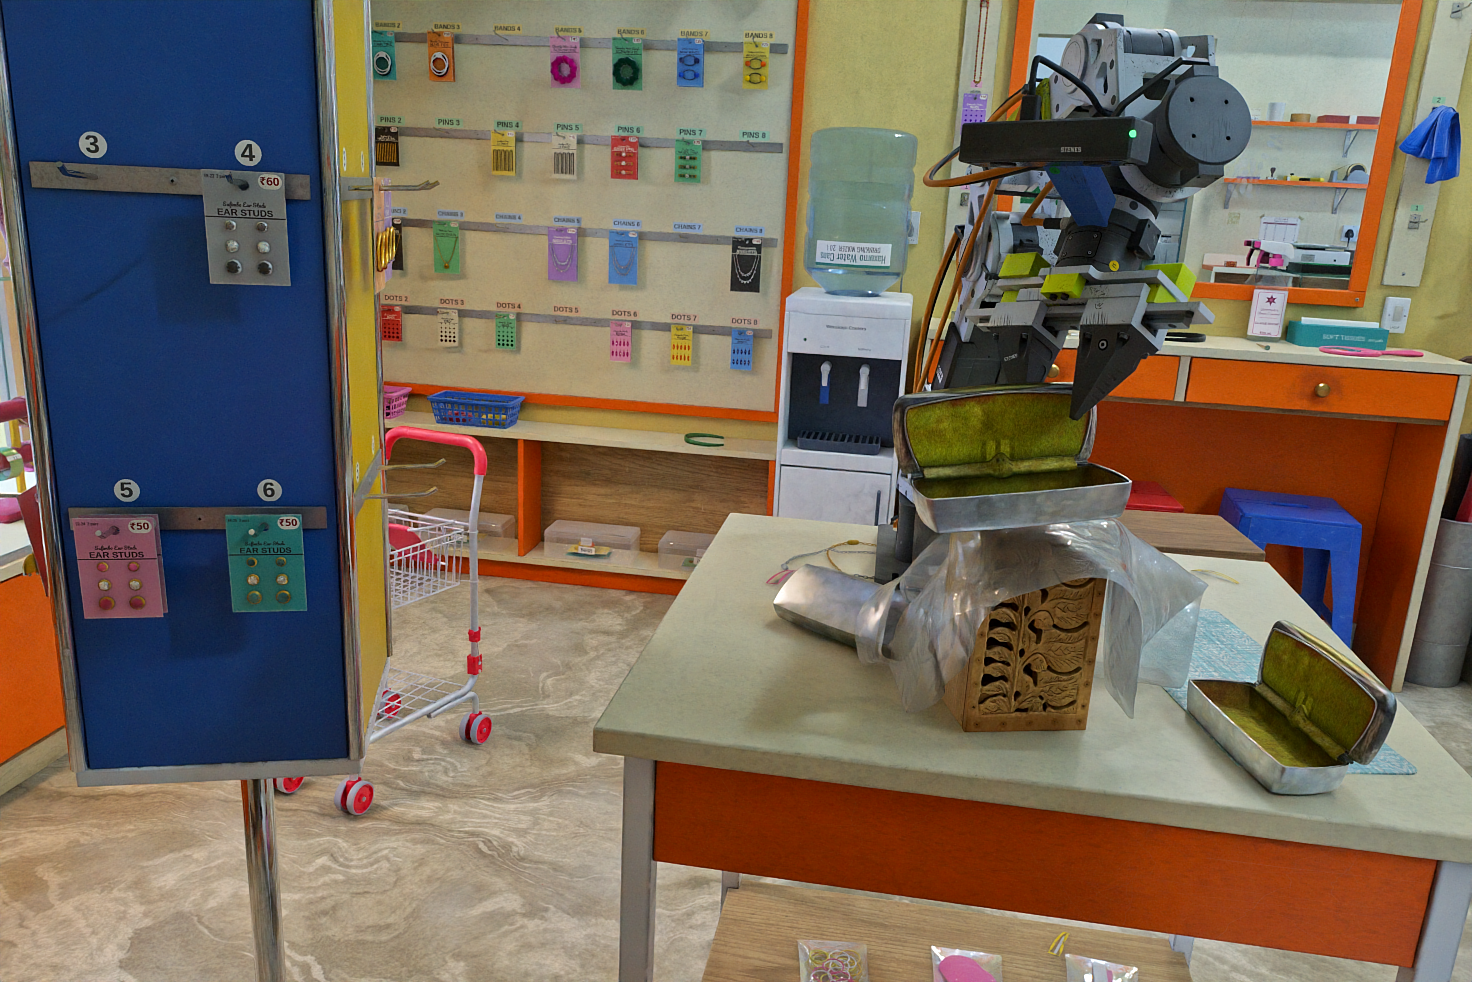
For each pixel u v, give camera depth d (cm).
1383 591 296.1
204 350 94.0
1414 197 282.5
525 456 326.3
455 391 336.3
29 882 184.2
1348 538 272.9
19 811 204.1
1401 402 268.9
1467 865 78.1
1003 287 86.0
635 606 319.4
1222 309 298.1
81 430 94.0
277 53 89.1
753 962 138.0
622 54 302.1
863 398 288.2
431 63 308.9
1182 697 94.7
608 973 169.7
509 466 342.8
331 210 92.4
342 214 97.3
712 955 138.8
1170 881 82.5
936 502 74.1
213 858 193.1
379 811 209.9
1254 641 108.0
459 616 305.6
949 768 81.1
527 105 313.6
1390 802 79.4
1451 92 275.3
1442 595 284.7
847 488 285.3
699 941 177.9
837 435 294.2
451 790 218.3
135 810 206.2
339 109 95.8
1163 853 82.0
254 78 89.3
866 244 272.6
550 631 298.5
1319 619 115.4
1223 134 73.1
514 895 187.1
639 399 329.7
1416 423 271.9
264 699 103.0
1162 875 82.5
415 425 327.4
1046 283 80.8
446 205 324.7
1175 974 139.6
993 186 97.5
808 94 301.8
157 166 89.7
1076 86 83.1
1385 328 290.2
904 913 148.9
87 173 87.0
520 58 310.6
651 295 321.3
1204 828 78.5
